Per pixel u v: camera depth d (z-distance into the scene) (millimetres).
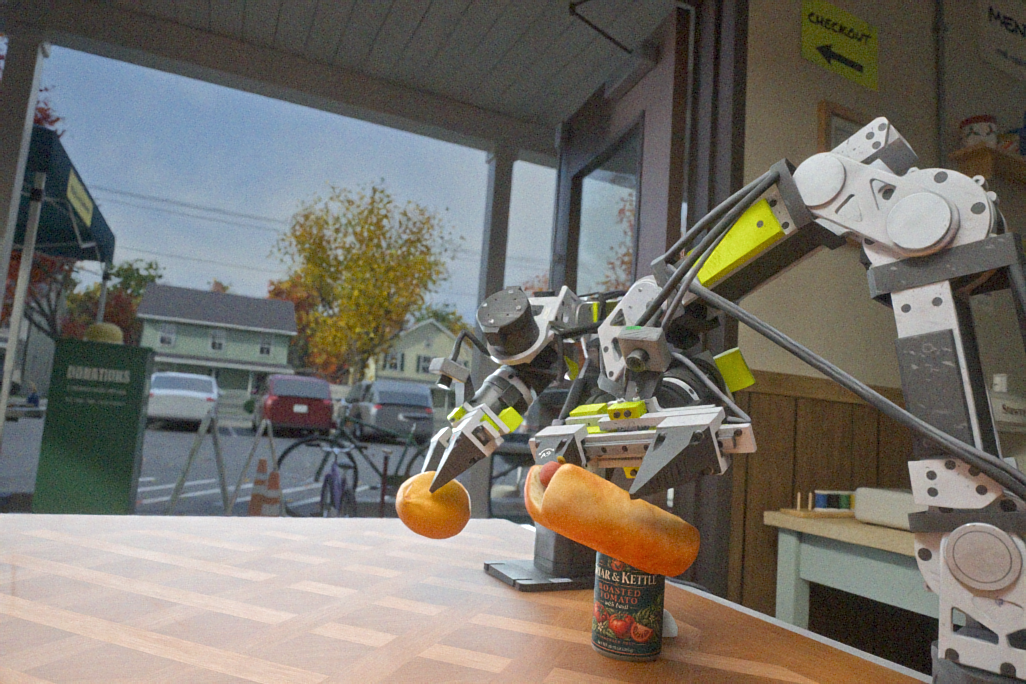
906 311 468
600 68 3028
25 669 473
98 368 4128
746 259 563
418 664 550
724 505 1495
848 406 1686
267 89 3114
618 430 563
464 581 843
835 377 489
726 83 1620
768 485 1554
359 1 2659
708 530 1500
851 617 1640
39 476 3957
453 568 910
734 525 1503
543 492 478
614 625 601
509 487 5410
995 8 2113
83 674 475
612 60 2953
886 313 1776
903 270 472
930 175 468
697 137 1700
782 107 1665
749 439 473
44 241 4693
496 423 702
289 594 723
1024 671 387
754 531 1526
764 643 676
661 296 522
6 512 4167
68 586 681
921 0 1948
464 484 3415
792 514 1426
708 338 1576
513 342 734
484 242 3557
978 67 2048
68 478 4019
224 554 882
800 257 588
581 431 557
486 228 3554
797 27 1710
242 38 2995
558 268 2409
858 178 498
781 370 1599
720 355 635
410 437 5486
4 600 619
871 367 1736
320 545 990
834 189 507
